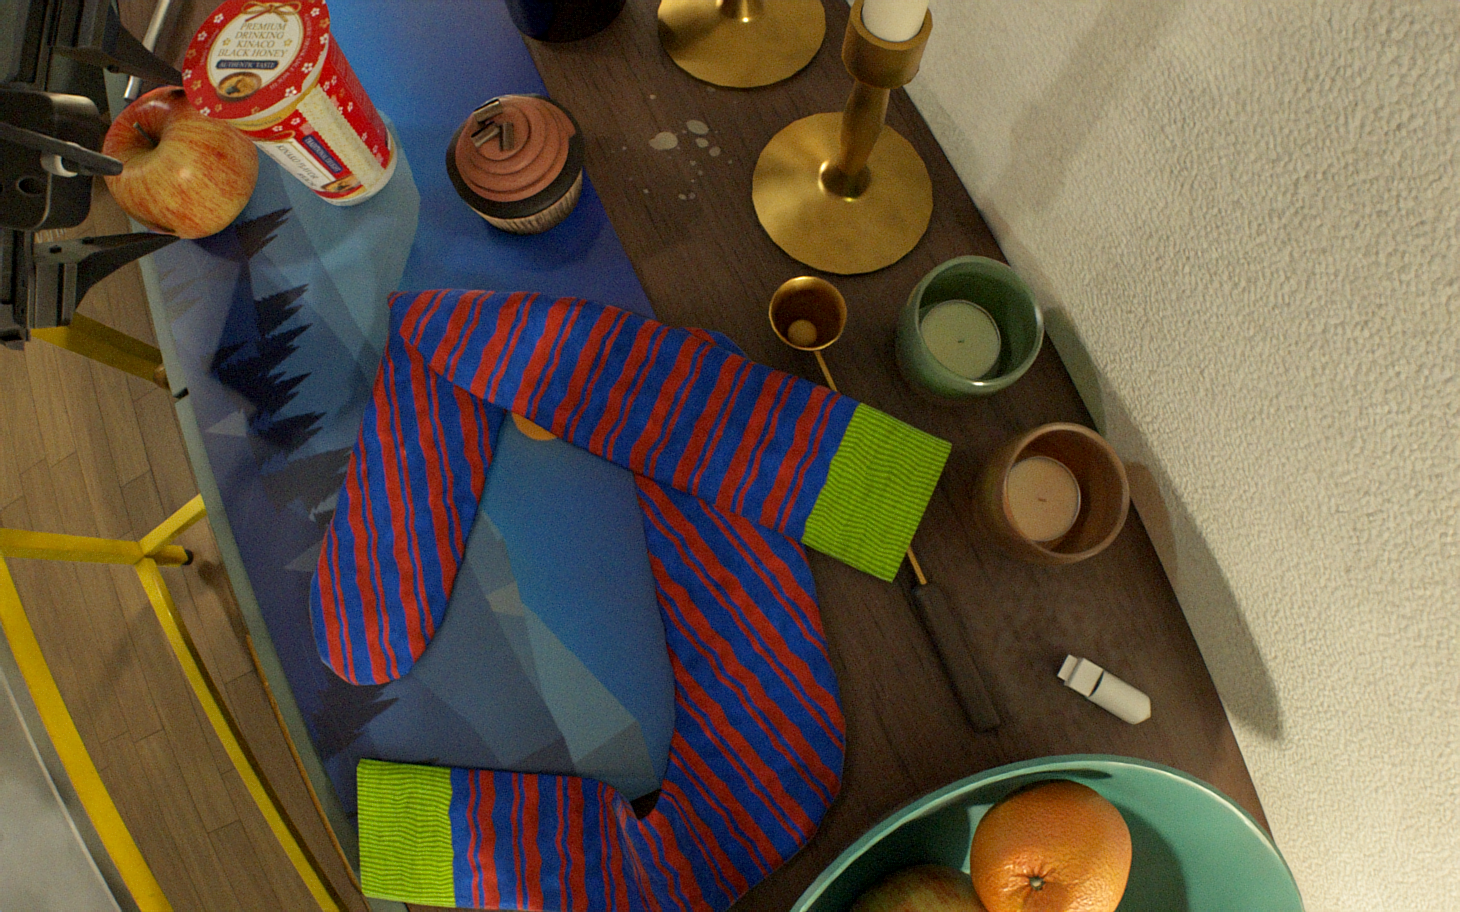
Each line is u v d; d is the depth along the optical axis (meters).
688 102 0.407
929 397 0.387
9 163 0.211
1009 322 0.392
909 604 0.375
